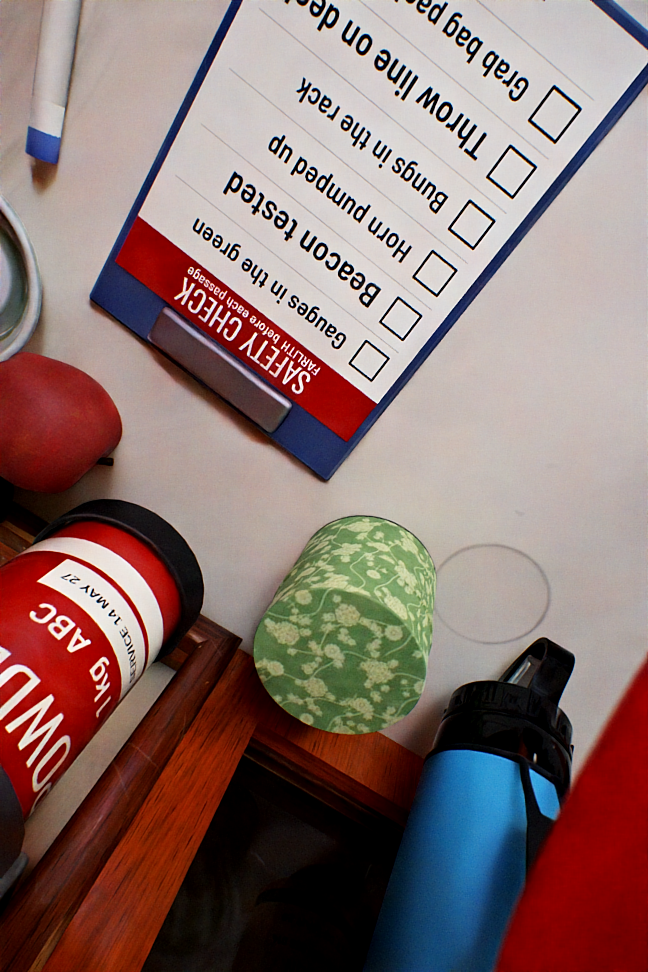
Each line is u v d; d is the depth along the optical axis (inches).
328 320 11.52
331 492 13.02
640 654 12.93
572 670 12.11
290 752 13.69
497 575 12.94
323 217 10.86
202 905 17.12
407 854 10.24
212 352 11.96
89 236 12.05
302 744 13.65
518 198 10.13
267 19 9.93
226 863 16.21
